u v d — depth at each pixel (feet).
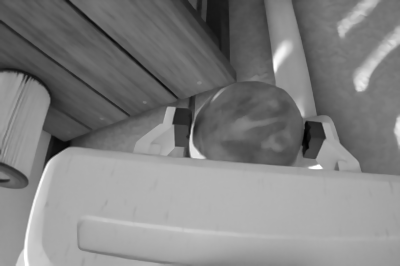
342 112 1.126
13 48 1.051
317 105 1.192
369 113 1.068
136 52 1.133
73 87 1.318
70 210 0.393
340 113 1.129
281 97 0.559
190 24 1.016
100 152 0.469
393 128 0.998
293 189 0.444
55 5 0.889
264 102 0.546
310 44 1.328
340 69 1.201
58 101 1.414
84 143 1.875
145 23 1.001
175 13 0.964
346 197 0.439
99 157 0.459
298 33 1.238
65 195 0.408
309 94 1.076
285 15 1.255
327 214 0.418
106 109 1.489
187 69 1.228
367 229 0.402
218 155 0.583
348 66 1.188
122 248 0.373
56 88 1.318
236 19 1.644
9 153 1.061
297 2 1.477
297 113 0.572
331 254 0.384
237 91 0.573
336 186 0.452
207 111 0.596
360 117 1.081
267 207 0.421
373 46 1.161
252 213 0.413
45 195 0.403
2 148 1.043
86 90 1.343
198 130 0.602
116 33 1.037
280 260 0.377
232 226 0.398
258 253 0.382
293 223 0.406
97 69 1.214
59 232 0.367
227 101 0.566
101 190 0.420
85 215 0.390
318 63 1.267
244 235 0.396
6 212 1.461
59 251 0.349
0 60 1.104
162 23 1.004
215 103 0.587
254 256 0.379
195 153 0.634
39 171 1.734
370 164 0.997
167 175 0.446
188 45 1.105
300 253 0.384
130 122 1.716
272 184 0.448
